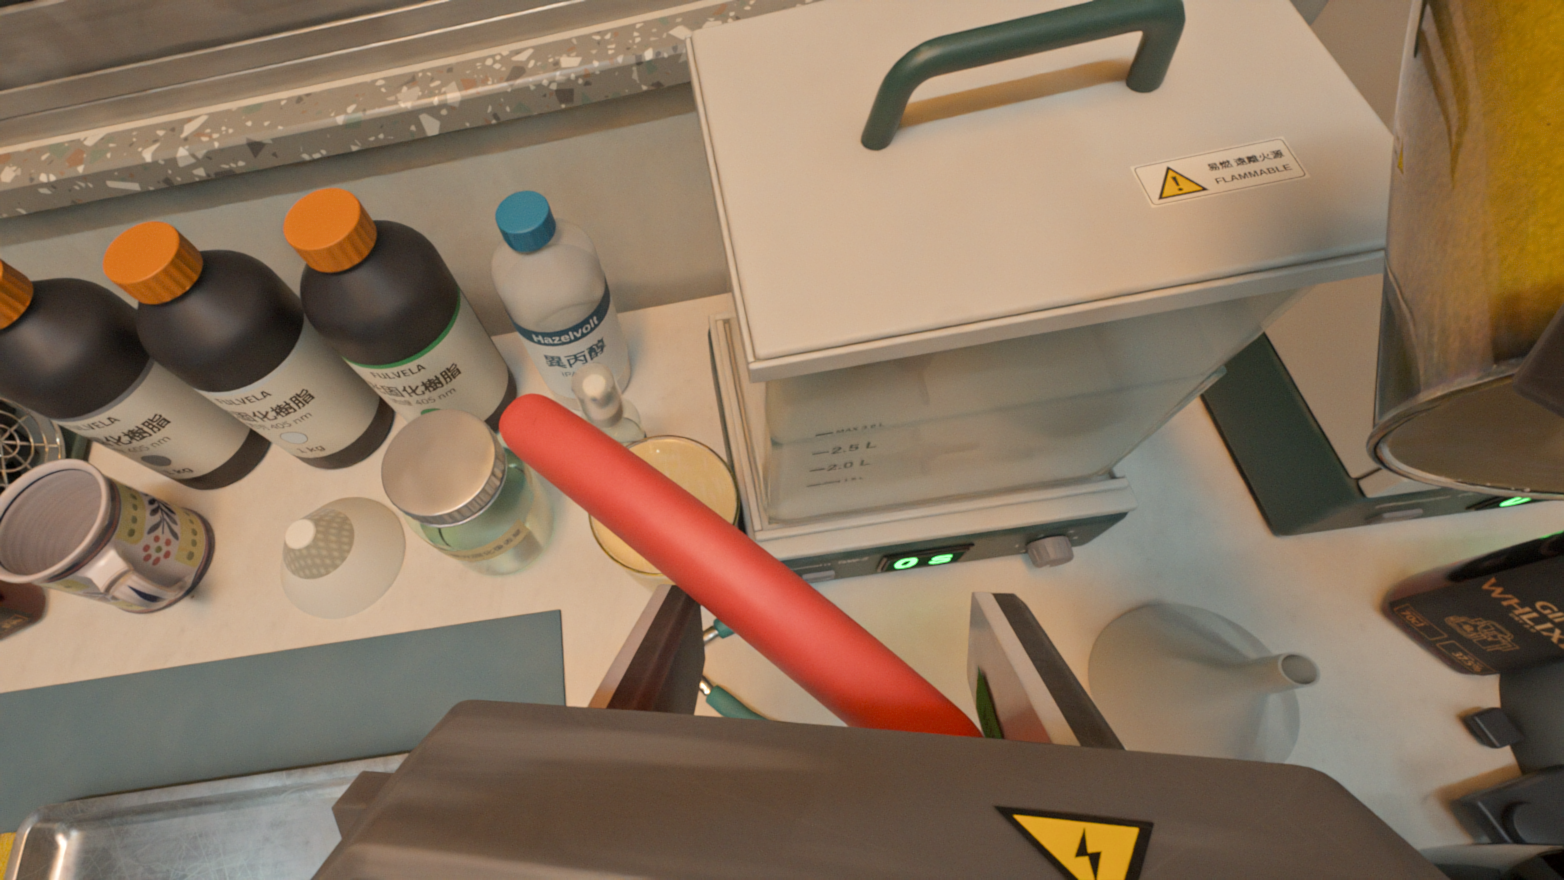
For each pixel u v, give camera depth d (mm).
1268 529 431
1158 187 221
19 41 389
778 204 242
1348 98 224
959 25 262
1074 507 378
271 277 429
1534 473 124
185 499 558
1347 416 364
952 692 419
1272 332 401
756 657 444
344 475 545
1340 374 365
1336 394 368
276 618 504
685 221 515
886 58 262
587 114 427
